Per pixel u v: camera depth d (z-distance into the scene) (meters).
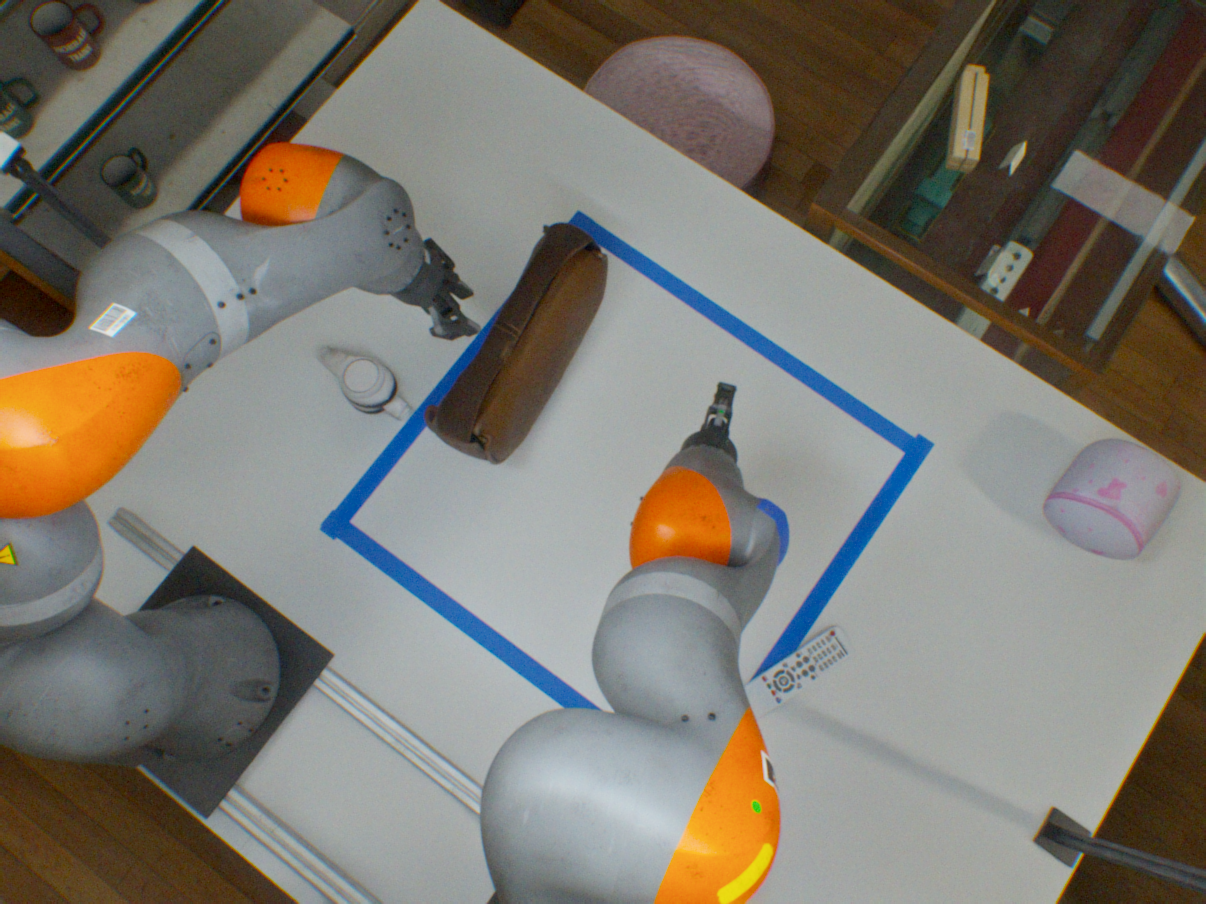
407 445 1.488
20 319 2.054
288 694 1.355
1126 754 1.368
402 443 1.489
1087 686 1.393
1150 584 1.432
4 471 0.660
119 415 0.716
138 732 1.008
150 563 1.440
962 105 1.544
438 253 1.195
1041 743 1.372
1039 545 1.447
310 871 1.300
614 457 1.483
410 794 1.355
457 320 1.201
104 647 0.972
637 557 0.982
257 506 1.463
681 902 0.637
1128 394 2.462
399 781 1.359
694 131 2.392
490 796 0.671
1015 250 2.133
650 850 0.628
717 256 1.572
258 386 1.514
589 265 1.387
